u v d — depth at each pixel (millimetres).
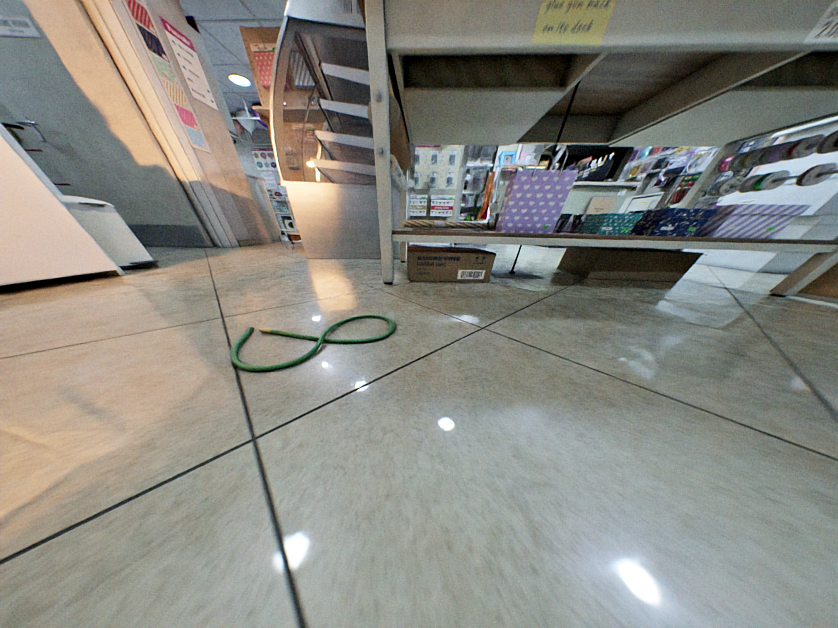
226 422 244
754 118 719
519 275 1041
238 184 2006
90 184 1638
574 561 147
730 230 688
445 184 2271
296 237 2576
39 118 1408
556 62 586
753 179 864
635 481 196
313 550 150
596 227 720
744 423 258
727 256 1429
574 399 289
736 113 692
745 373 351
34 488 181
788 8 418
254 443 223
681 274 977
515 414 263
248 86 2887
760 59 524
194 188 1692
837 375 351
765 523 169
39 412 252
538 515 171
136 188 1657
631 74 670
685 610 129
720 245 692
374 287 797
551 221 722
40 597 129
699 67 635
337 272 1037
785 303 716
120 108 1382
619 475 200
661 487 191
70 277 842
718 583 139
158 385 297
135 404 266
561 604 130
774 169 1278
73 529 157
